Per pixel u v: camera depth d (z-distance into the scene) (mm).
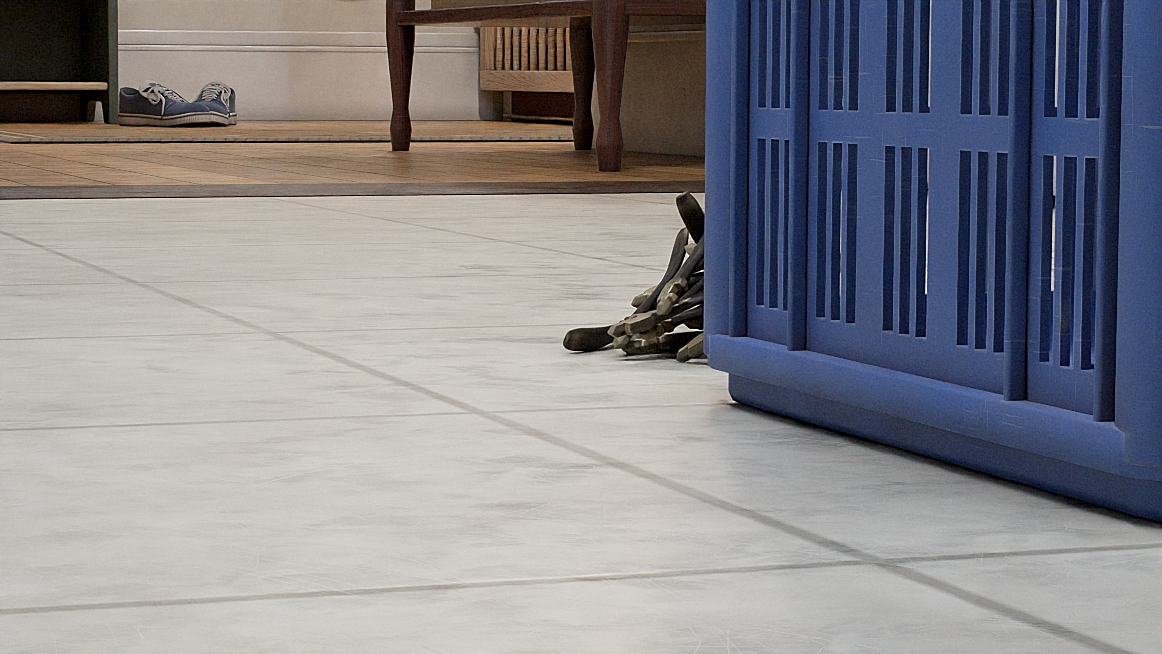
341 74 6431
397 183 2706
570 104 6073
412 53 4016
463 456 826
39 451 833
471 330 1230
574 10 3293
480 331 1225
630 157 3765
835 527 700
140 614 584
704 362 1099
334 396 977
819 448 848
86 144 4286
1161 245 691
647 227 2058
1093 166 733
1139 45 693
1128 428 702
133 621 576
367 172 3154
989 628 574
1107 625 577
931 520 712
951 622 580
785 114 911
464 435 874
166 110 5611
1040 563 650
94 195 2481
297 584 619
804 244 896
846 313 872
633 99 4007
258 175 3047
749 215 941
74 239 1877
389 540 678
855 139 862
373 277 1544
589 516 716
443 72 6511
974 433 778
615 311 1332
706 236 959
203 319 1278
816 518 714
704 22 3621
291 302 1374
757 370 920
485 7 3611
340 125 5901
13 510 721
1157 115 689
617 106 3214
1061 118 743
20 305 1349
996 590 616
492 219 2159
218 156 3717
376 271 1591
